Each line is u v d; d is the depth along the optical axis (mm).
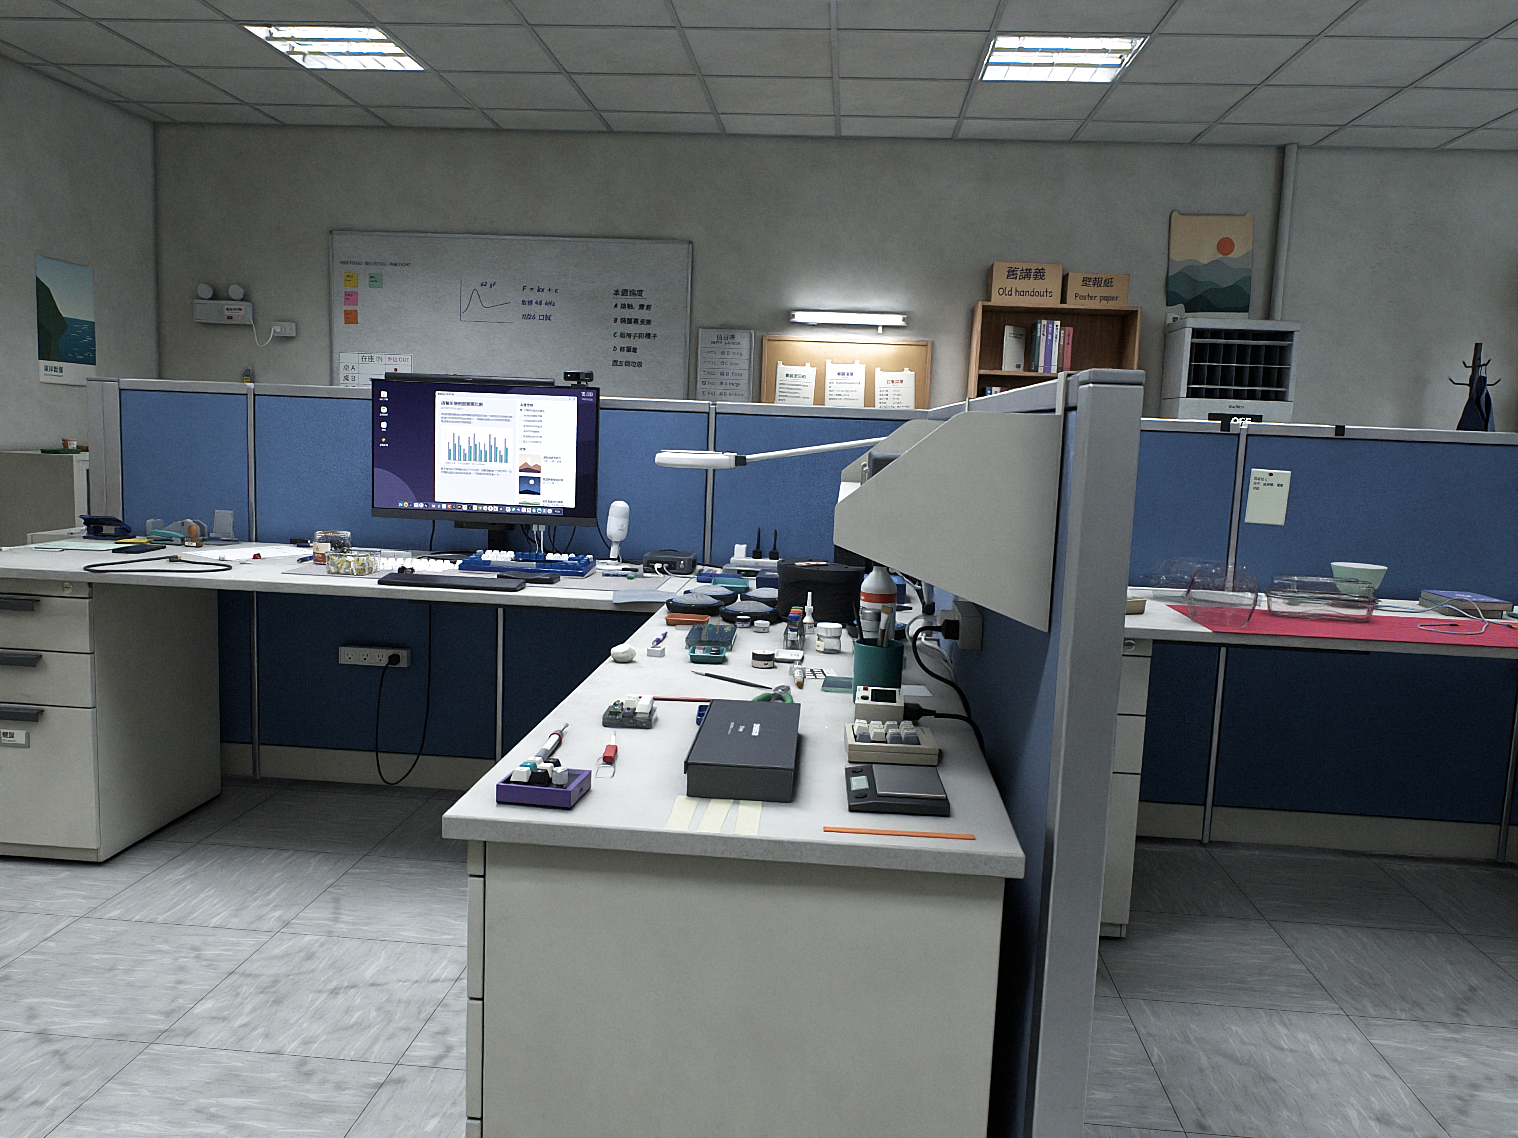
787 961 1136
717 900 1134
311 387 3262
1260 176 5774
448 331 6198
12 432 5275
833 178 5947
